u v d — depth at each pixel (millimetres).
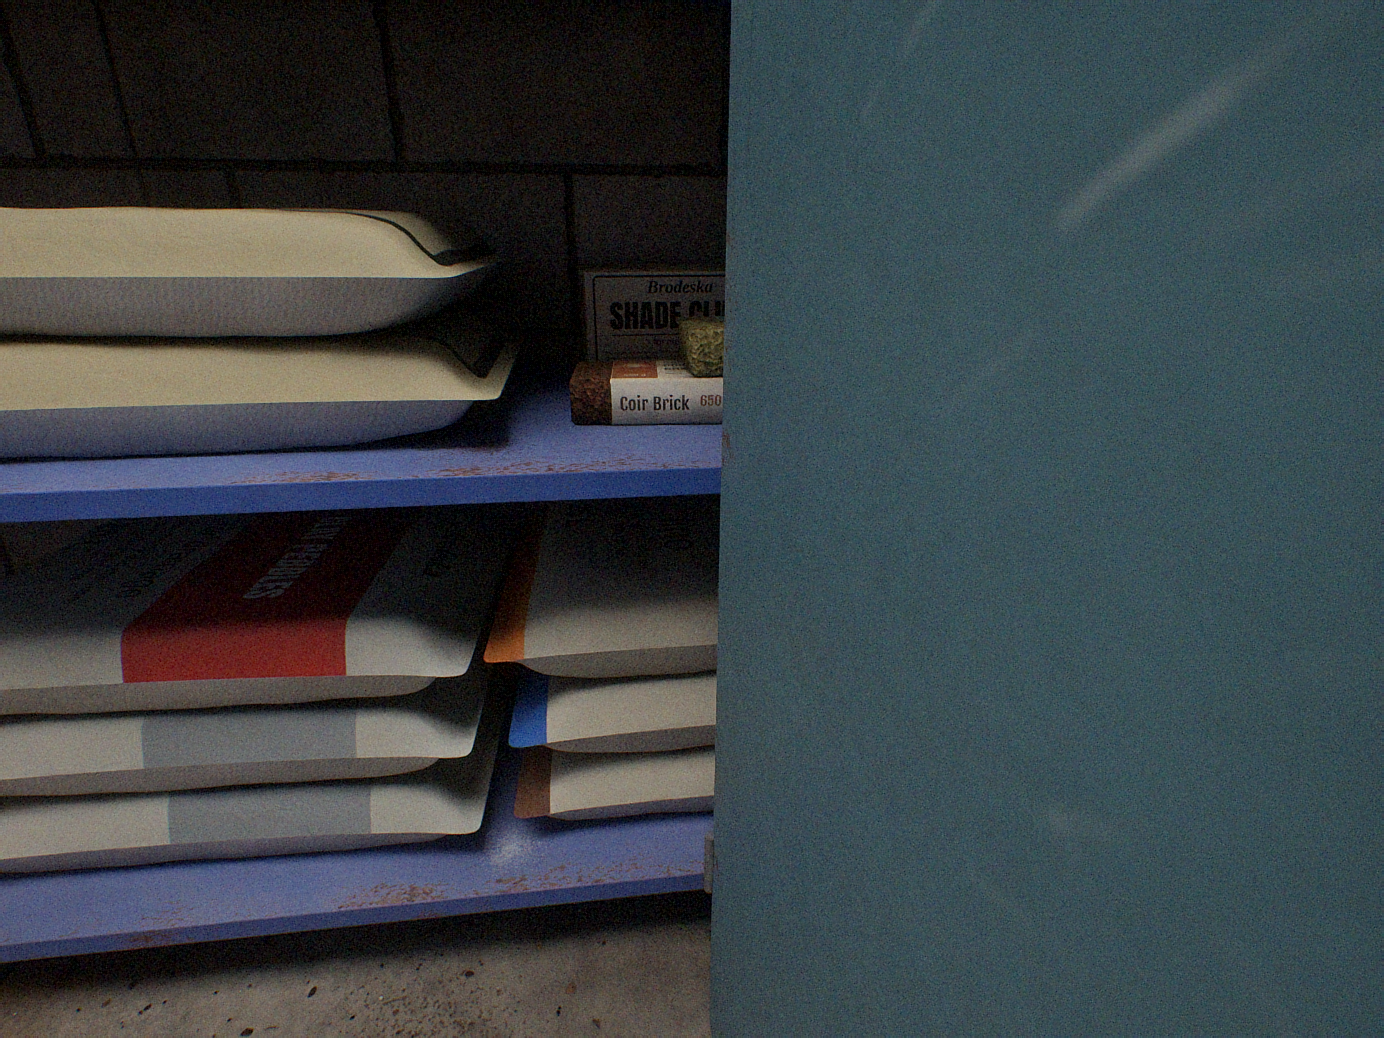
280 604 694
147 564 774
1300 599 83
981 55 144
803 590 291
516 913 846
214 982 767
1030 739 138
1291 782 85
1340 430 78
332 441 610
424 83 862
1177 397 99
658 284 829
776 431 323
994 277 143
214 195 878
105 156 849
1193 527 97
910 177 178
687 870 757
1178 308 98
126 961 788
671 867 761
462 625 741
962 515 160
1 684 642
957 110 154
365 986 764
